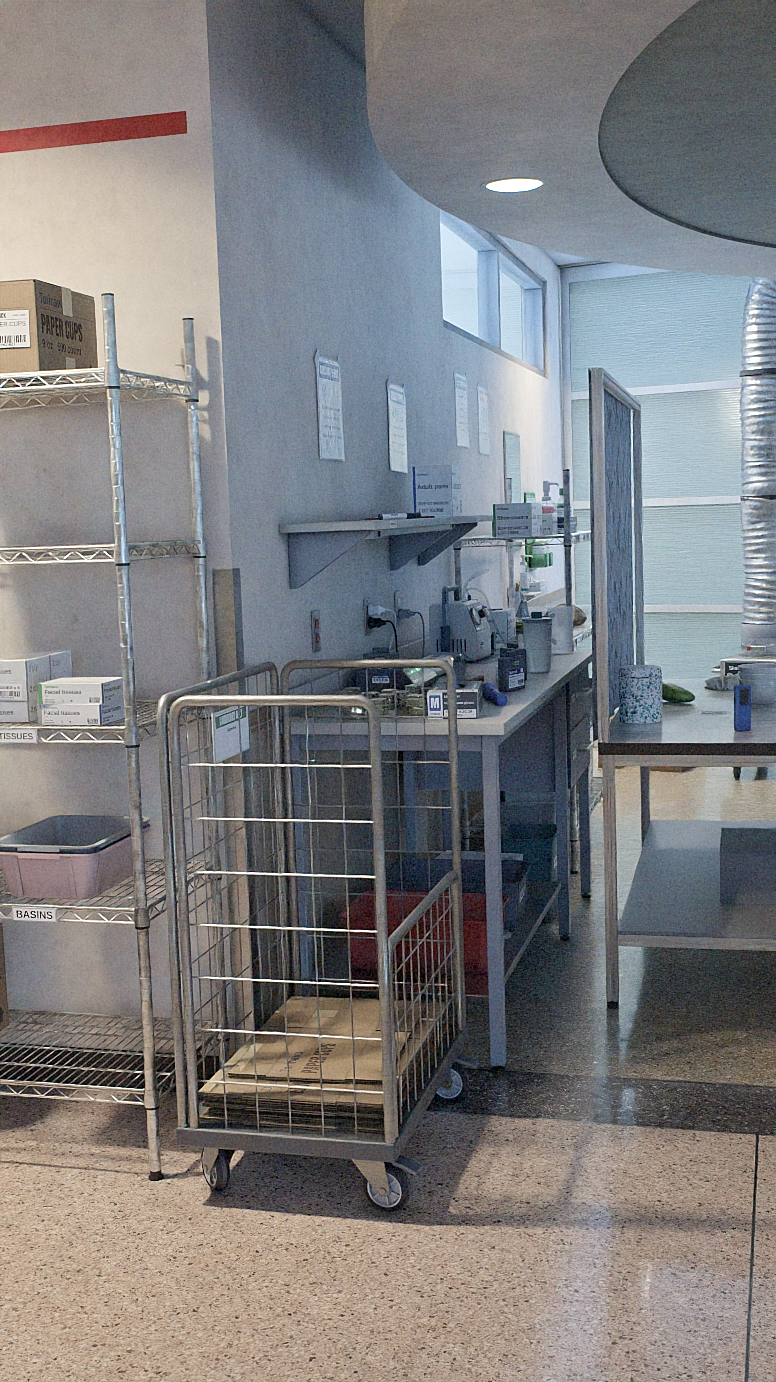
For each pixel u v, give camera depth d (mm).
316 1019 3533
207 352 3511
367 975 4007
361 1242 2955
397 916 4286
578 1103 3606
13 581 3711
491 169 4201
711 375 8332
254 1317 2692
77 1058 3823
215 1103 3147
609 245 5493
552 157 4082
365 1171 3075
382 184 4903
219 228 3490
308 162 4143
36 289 3144
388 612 4960
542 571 8095
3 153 3580
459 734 3707
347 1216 3067
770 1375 2458
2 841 3355
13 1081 3328
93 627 3672
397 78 3290
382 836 2932
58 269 3581
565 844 4923
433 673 4570
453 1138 3430
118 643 3660
